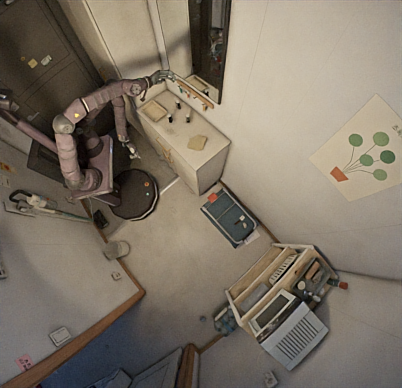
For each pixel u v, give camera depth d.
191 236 1.878
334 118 0.464
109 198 1.489
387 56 0.202
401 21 0.112
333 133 0.506
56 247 1.045
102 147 1.051
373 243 0.621
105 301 1.106
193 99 1.132
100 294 1.119
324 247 1.059
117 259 1.759
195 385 1.006
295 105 0.561
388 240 0.525
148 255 1.831
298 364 0.669
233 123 0.983
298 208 1.042
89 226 1.735
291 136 0.693
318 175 0.710
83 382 1.361
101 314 0.966
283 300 0.964
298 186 0.895
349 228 0.729
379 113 0.319
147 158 2.133
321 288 0.960
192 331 1.609
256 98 0.694
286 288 1.014
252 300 1.300
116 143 2.209
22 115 1.134
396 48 0.169
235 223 1.753
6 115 0.429
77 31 0.820
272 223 1.596
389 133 0.325
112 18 0.586
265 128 0.795
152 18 0.711
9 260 0.602
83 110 0.575
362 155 0.454
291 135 0.689
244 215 1.790
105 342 1.555
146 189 1.759
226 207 1.816
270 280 1.280
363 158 0.457
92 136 0.960
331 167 0.613
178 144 1.159
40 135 0.630
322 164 0.646
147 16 0.693
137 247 1.854
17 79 0.865
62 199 1.565
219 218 1.789
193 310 1.672
